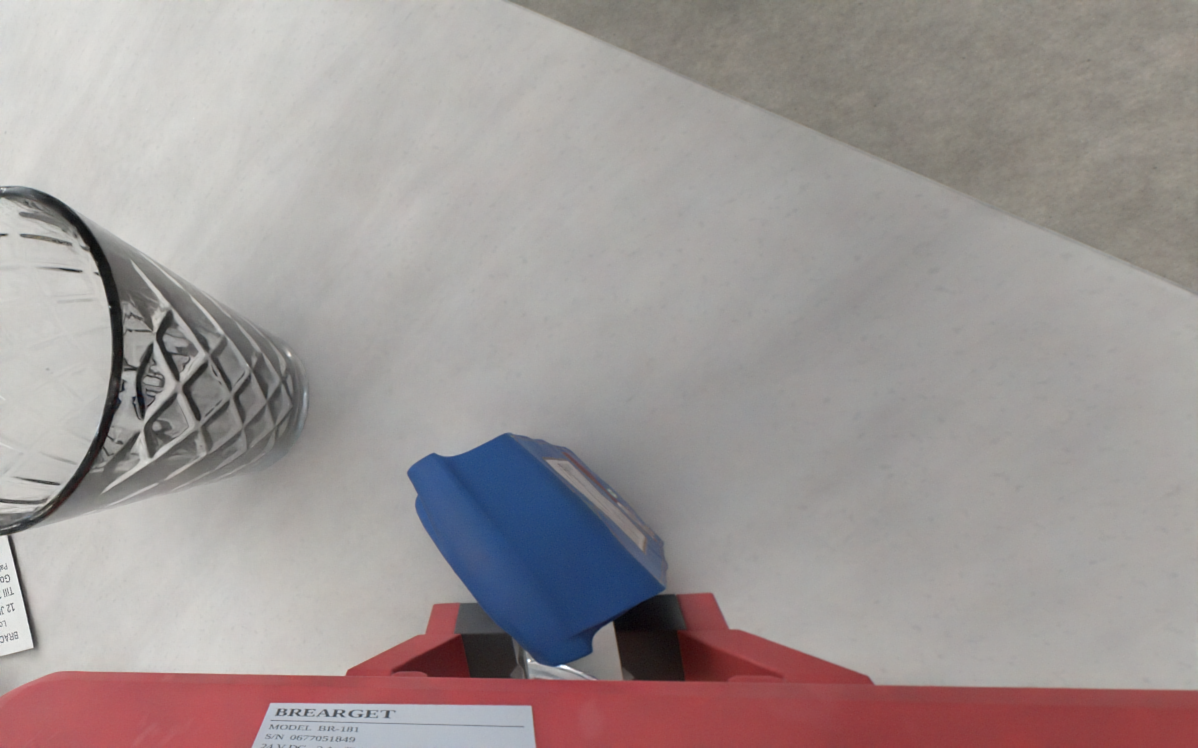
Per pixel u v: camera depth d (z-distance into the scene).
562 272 0.203
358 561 0.242
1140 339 0.142
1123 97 0.648
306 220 0.250
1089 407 0.146
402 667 0.130
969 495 0.157
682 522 0.188
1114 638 0.145
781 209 0.174
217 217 0.273
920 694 0.078
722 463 0.182
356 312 0.240
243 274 0.267
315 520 0.252
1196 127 0.625
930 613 0.161
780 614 0.176
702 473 0.185
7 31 0.343
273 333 0.260
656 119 0.189
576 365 0.201
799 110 0.780
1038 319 0.150
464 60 0.217
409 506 0.231
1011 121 0.689
